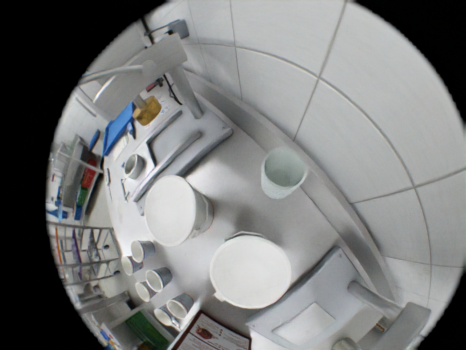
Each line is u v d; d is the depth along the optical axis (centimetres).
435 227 6.0
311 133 21.4
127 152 35.7
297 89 15.6
